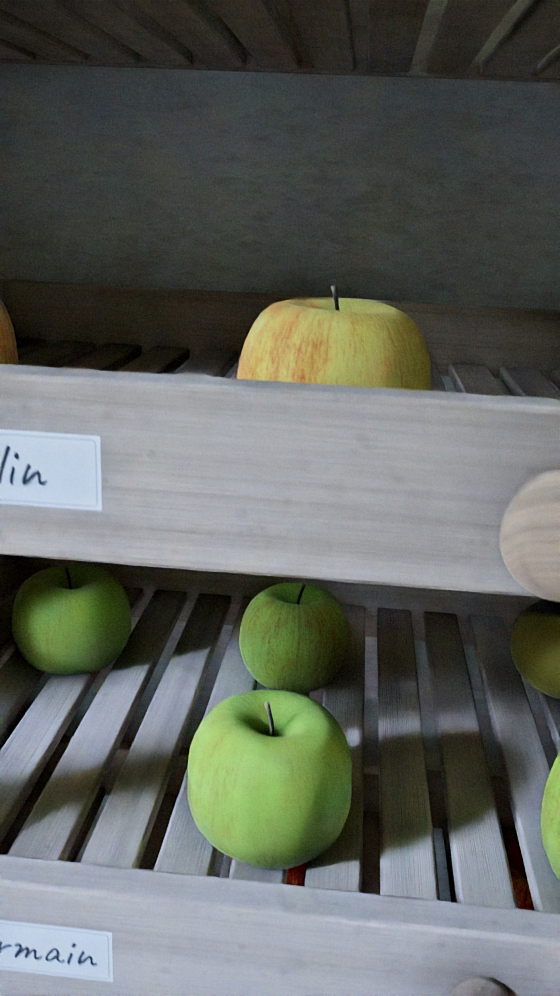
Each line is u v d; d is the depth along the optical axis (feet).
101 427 0.804
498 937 0.945
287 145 1.869
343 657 1.698
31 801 2.220
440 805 2.209
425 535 0.807
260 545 0.826
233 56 1.589
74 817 1.316
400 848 1.283
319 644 1.627
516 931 0.950
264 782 1.169
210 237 1.945
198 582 2.077
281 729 1.270
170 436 0.800
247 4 1.153
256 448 0.796
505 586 0.815
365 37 1.679
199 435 0.797
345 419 0.780
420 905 0.979
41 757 1.453
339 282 1.949
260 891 0.988
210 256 1.958
